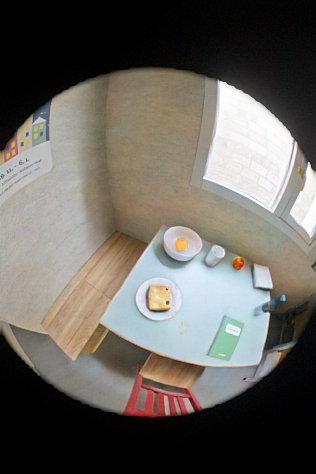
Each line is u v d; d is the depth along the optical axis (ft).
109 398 1.022
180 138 1.379
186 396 0.676
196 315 1.454
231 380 1.323
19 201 0.880
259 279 1.652
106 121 1.448
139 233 3.463
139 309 1.448
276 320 2.629
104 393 1.170
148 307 1.501
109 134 1.688
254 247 1.987
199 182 1.794
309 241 0.900
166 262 2.046
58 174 1.364
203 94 0.581
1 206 0.572
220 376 1.646
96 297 2.377
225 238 2.265
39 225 1.405
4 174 0.411
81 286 2.492
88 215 2.508
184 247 2.040
